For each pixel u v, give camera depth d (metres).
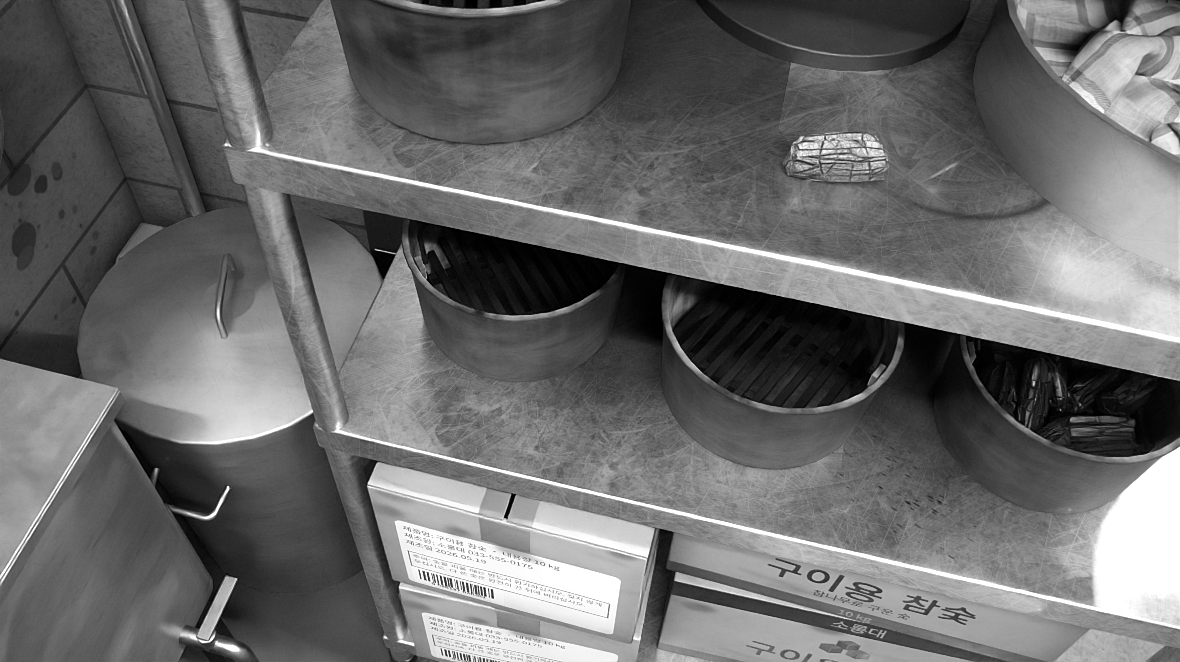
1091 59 0.651
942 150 0.660
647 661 1.290
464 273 0.963
